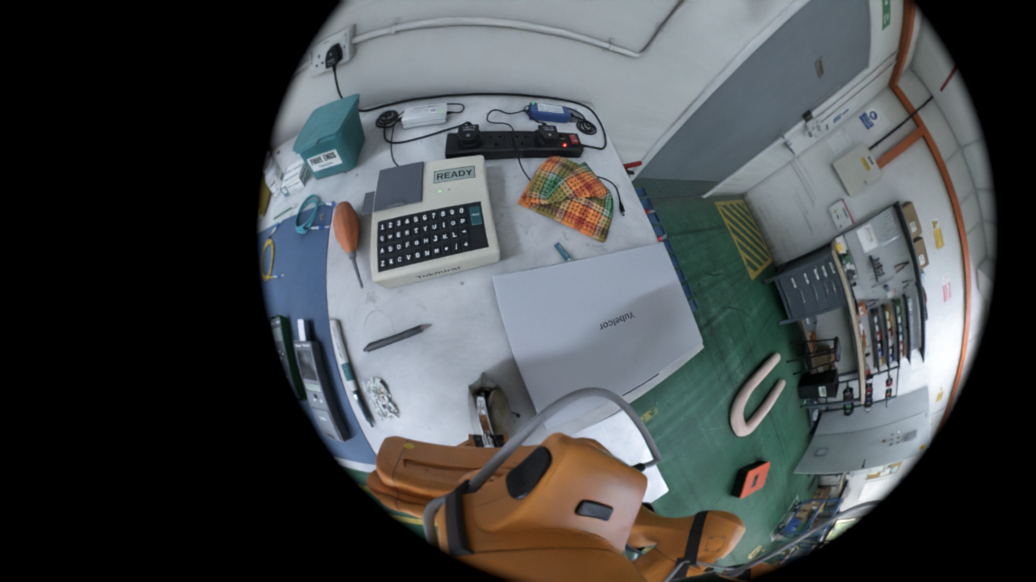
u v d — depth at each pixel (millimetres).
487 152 351
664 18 413
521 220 364
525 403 236
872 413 928
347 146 150
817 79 780
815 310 1640
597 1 324
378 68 173
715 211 2200
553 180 403
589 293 336
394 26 116
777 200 2408
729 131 1133
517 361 237
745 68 668
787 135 1403
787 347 1935
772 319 1966
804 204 2126
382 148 241
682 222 1812
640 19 404
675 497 685
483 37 298
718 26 458
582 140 537
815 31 441
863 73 679
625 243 461
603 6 342
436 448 68
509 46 355
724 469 912
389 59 180
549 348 267
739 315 1692
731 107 914
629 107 733
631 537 111
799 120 1238
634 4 355
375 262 161
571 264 342
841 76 750
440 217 240
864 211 1510
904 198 1045
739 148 1399
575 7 324
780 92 867
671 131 944
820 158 1849
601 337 312
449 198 258
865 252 1483
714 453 966
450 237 241
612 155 569
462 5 194
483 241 266
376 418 83
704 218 2022
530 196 375
